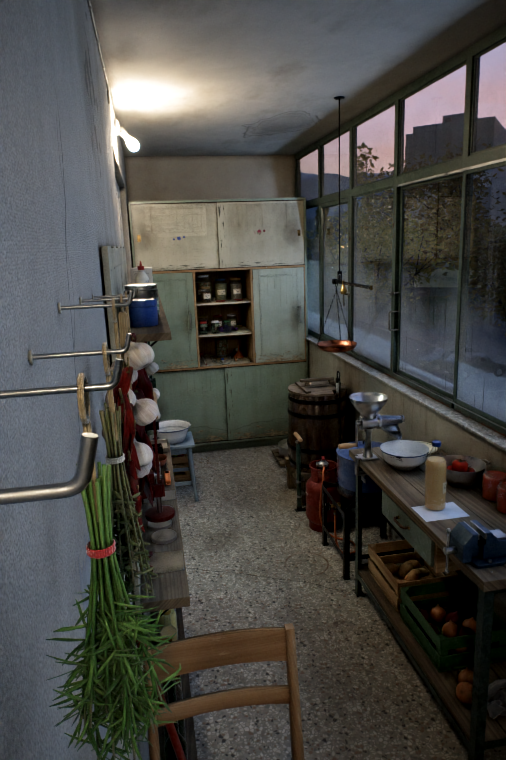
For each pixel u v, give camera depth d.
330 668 2.520
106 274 1.401
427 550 2.111
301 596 3.040
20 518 0.436
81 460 0.163
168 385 5.011
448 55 2.562
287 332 5.080
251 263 4.897
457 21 2.160
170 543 1.928
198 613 2.932
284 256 4.936
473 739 1.934
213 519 3.931
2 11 0.513
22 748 0.393
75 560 0.679
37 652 0.457
